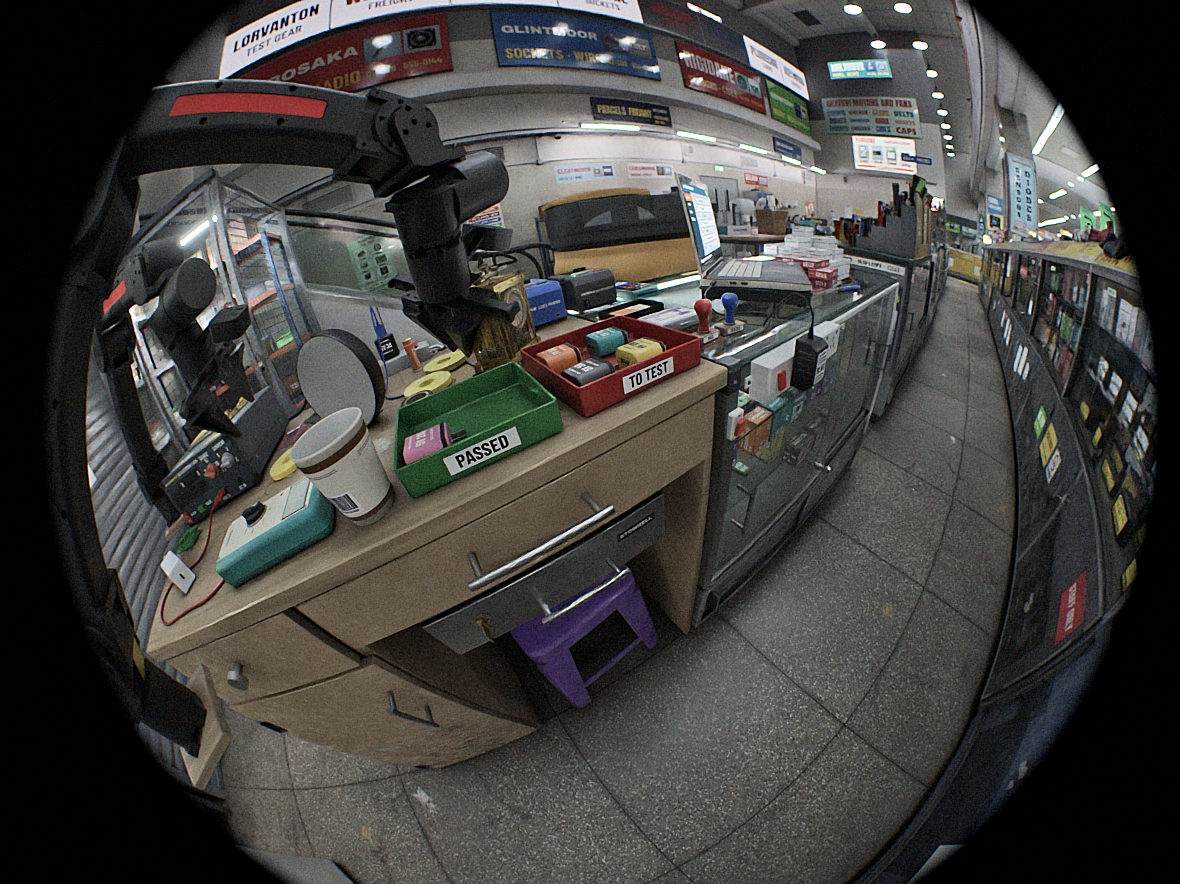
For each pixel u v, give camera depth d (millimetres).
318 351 322
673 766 531
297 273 1741
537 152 4305
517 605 347
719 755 530
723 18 3897
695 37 3972
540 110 3918
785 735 522
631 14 3192
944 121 5155
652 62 4115
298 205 2709
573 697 656
